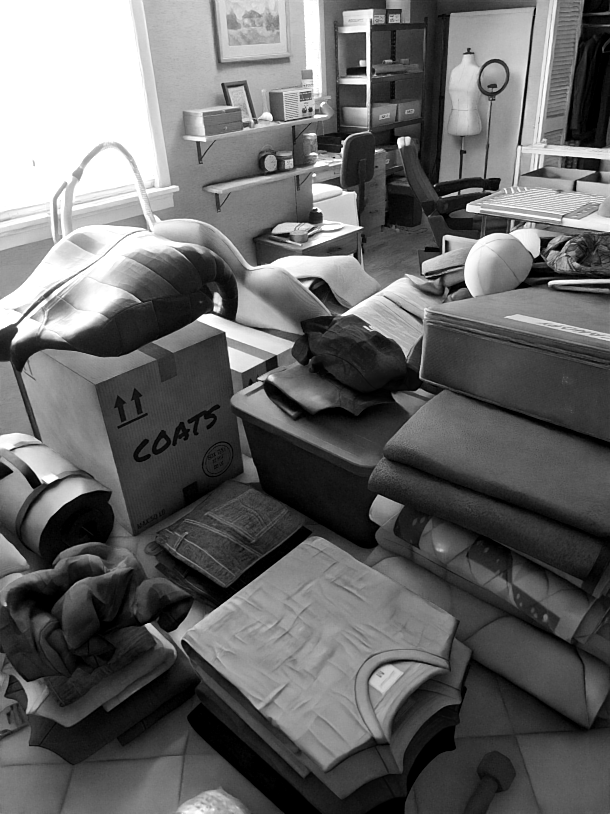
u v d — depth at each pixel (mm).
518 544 1043
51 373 1611
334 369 1535
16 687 1199
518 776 1080
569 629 1035
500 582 1122
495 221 4871
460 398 1311
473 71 6045
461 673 1042
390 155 6269
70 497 1493
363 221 5901
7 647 1042
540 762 1099
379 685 962
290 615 1093
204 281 1540
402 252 5599
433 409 1277
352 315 1587
